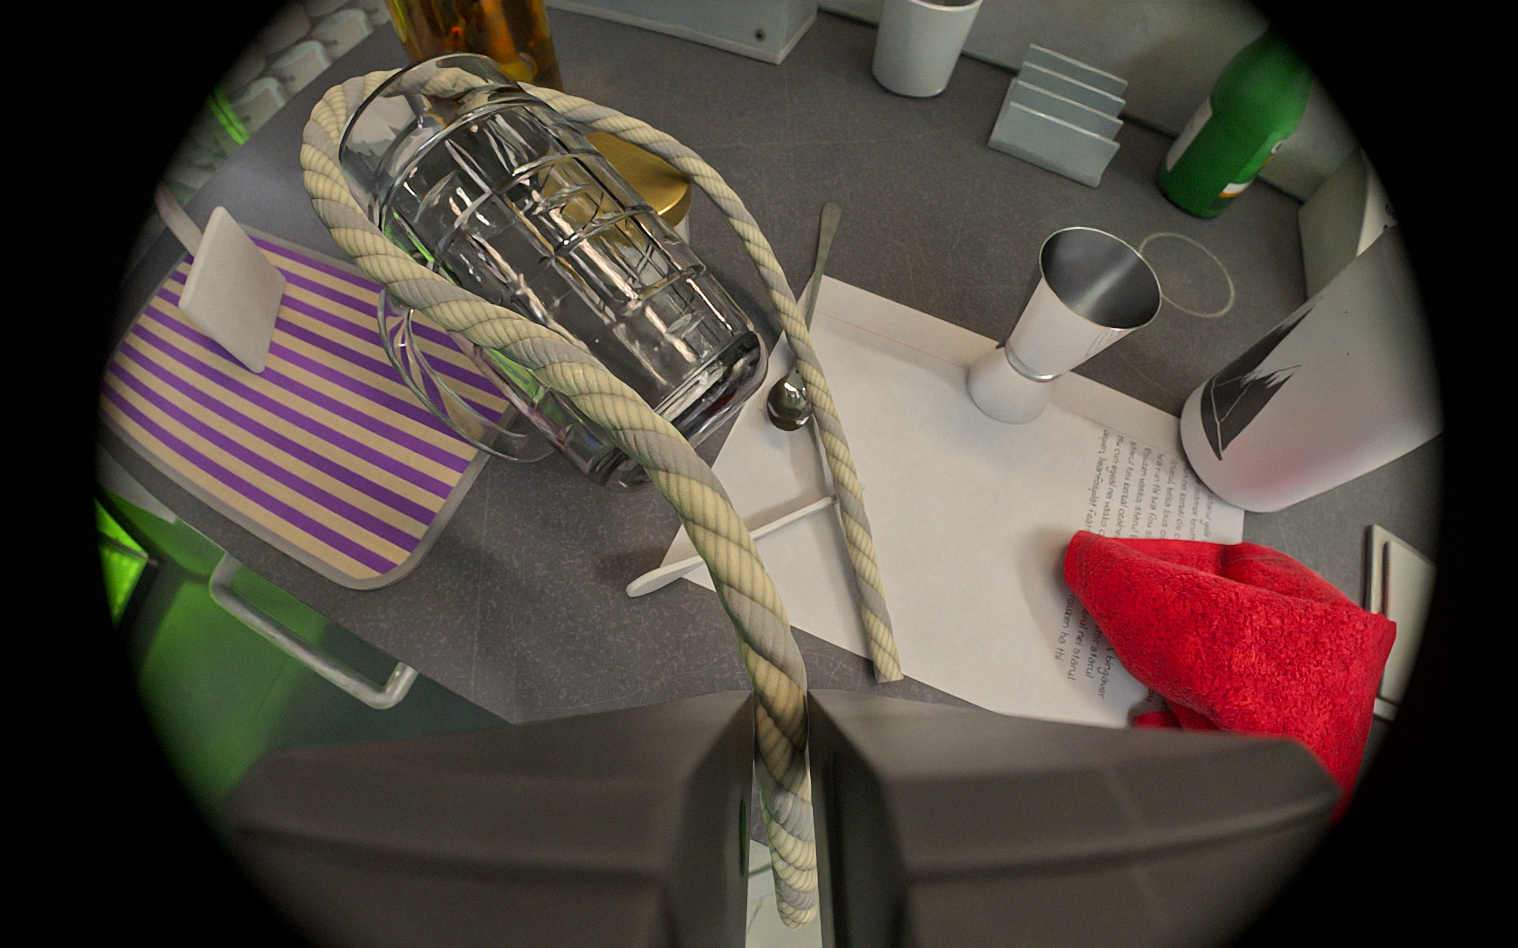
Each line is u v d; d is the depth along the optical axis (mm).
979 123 353
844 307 286
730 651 220
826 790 63
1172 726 212
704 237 299
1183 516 254
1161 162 355
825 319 283
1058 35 348
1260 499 238
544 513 237
